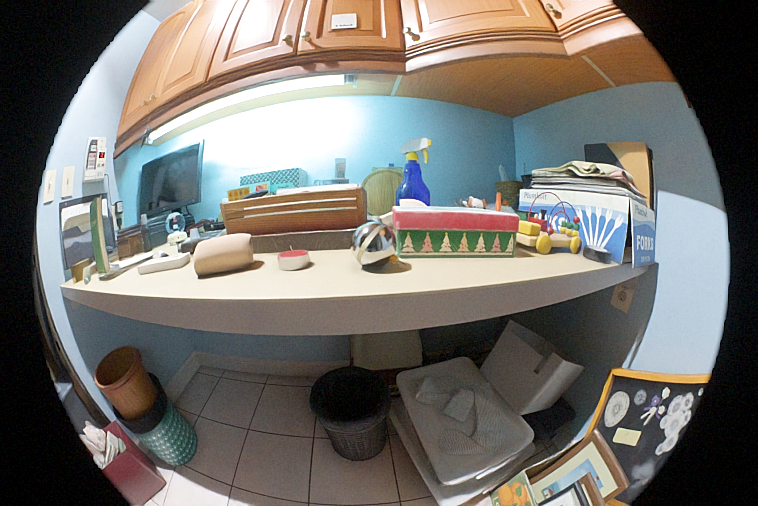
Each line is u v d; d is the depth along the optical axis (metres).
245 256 0.228
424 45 0.359
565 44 0.154
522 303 0.194
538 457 0.437
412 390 0.568
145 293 0.149
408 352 0.824
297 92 0.593
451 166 0.813
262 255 0.302
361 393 0.709
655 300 0.220
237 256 0.221
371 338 0.867
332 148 0.745
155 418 0.299
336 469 0.530
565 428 0.378
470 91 0.593
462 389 0.503
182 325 0.160
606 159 0.307
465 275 0.205
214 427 0.578
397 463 0.562
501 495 0.301
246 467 0.447
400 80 0.568
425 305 0.179
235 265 0.225
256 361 0.971
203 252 0.200
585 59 0.173
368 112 0.716
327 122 0.711
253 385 0.901
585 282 0.204
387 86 0.615
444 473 0.297
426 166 0.804
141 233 0.389
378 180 0.702
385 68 0.412
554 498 0.170
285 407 0.802
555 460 0.311
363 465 0.555
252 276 0.212
